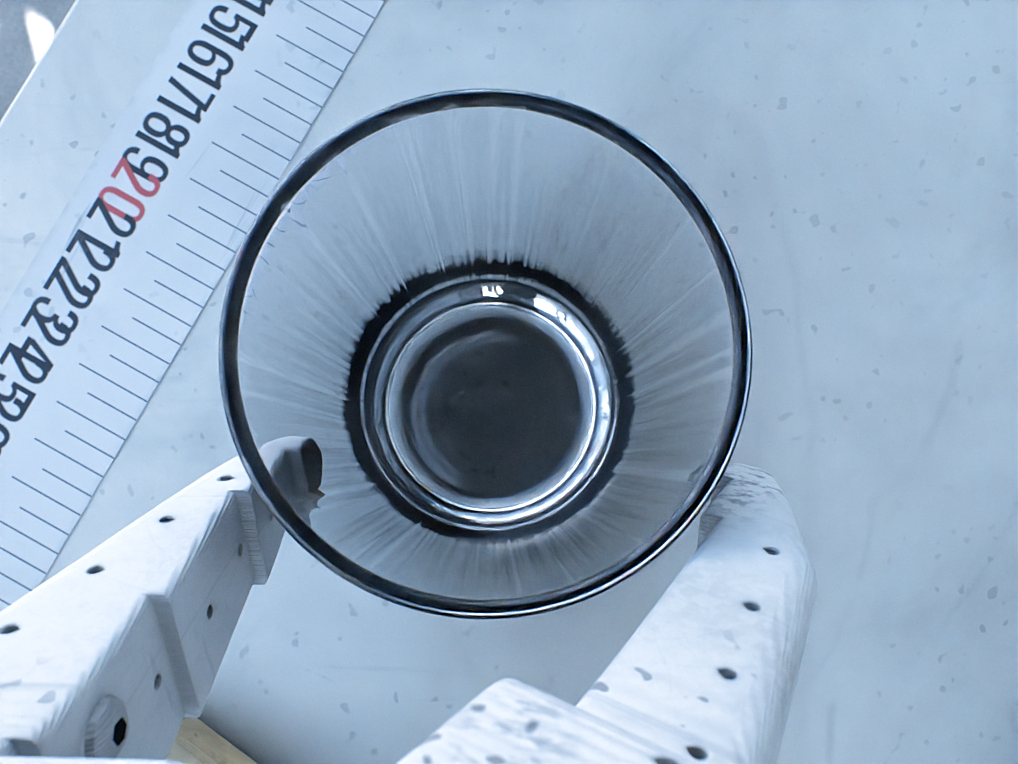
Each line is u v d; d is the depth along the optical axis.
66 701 0.068
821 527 0.199
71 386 0.195
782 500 0.099
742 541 0.090
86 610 0.080
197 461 0.196
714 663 0.073
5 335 0.196
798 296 0.202
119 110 0.200
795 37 0.206
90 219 0.198
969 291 0.203
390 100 0.202
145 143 0.199
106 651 0.074
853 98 0.205
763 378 0.200
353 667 0.194
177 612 0.084
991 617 0.199
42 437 0.195
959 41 0.207
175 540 0.090
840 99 0.205
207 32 0.201
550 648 0.195
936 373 0.202
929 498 0.200
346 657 0.194
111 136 0.199
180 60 0.201
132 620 0.079
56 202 0.198
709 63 0.205
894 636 0.198
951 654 0.198
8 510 0.193
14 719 0.065
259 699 0.193
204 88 0.201
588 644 0.196
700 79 0.204
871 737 0.196
